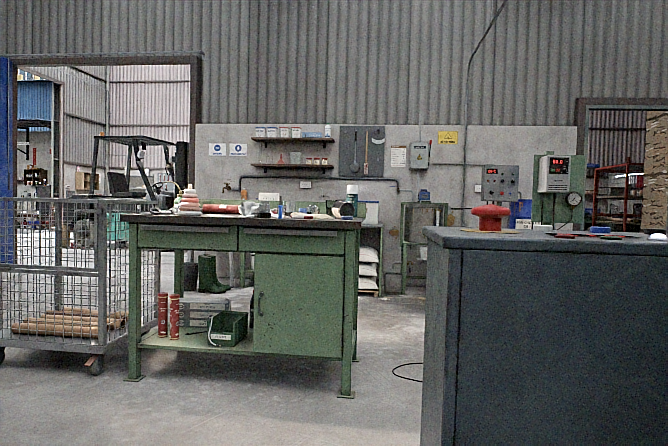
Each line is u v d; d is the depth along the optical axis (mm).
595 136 12496
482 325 403
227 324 2499
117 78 14002
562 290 394
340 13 5235
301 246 2145
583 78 4966
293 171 5284
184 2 5451
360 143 5163
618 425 393
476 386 405
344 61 5251
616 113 12400
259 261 2159
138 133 13995
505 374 402
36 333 2326
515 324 399
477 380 405
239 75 5409
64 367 2416
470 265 402
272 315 2162
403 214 4812
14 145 5738
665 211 5224
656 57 4853
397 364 2611
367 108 5253
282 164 5071
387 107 5227
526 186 4993
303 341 2150
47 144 14357
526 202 4507
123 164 14090
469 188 5064
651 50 4878
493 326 401
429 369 520
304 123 5345
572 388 396
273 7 5305
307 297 2139
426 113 5177
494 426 405
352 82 5238
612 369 391
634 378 389
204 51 5423
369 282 4525
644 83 4878
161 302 2373
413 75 5155
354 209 2328
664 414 388
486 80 5069
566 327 394
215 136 5375
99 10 5575
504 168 4389
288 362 2598
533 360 399
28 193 14108
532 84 5012
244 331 2414
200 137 5396
